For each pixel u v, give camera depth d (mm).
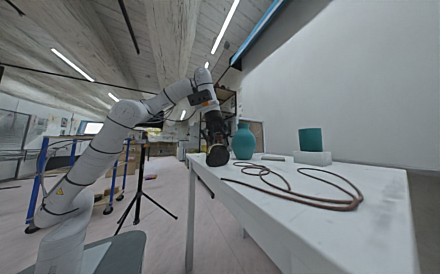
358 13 596
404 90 464
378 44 531
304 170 321
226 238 883
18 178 2314
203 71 415
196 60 2012
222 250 785
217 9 1242
